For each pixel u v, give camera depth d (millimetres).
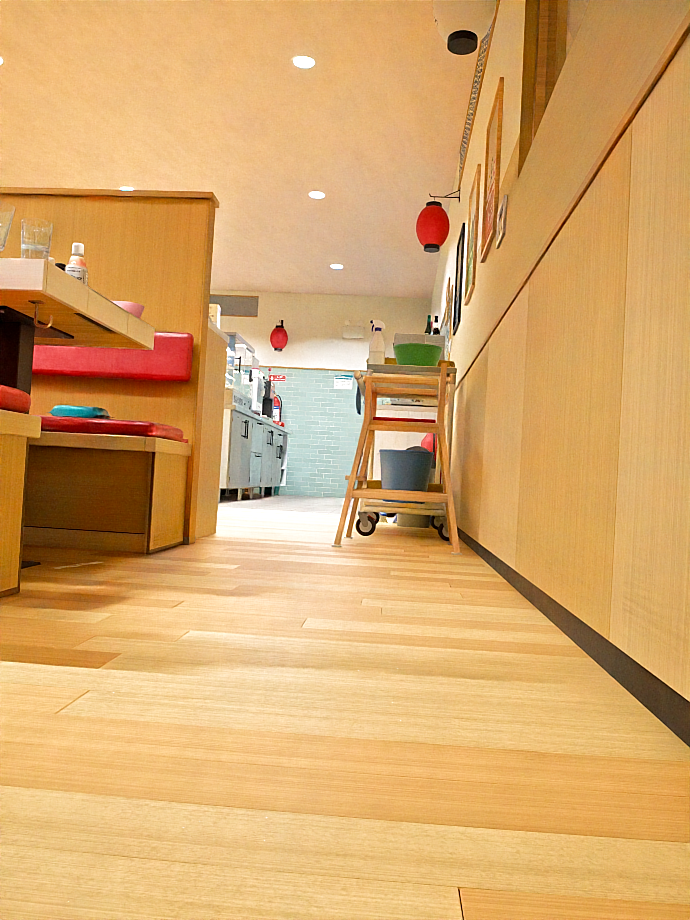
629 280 1124
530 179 2236
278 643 1242
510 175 2699
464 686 1040
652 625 945
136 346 2274
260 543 2997
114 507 2413
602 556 1191
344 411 10459
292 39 4367
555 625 1541
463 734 838
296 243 8280
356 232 7795
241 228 7867
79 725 795
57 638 1183
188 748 749
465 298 4241
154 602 1552
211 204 2814
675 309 925
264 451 8159
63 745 735
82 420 2393
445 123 5302
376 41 4341
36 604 1452
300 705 912
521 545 1952
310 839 574
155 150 6023
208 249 2810
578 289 1458
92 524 2416
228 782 672
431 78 4713
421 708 928
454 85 4781
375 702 942
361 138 5617
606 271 1258
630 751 809
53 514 2425
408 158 5922
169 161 6229
